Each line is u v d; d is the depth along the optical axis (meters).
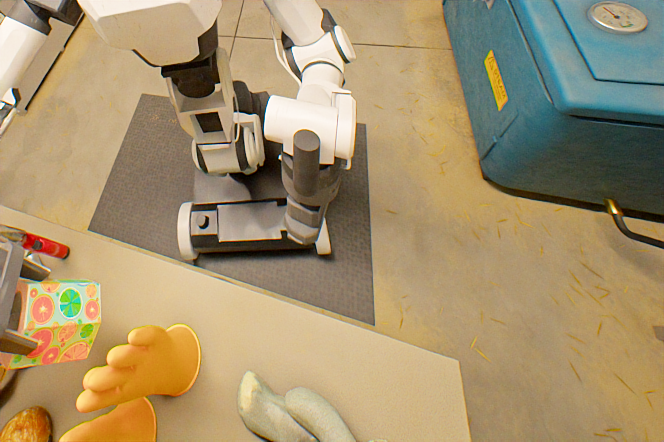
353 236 1.366
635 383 0.978
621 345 1.028
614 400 0.969
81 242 0.785
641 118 0.796
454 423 0.489
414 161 1.486
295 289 1.305
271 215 1.326
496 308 1.142
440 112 1.590
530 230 1.246
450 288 1.202
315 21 0.684
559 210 1.260
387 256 1.302
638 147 0.880
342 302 1.247
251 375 0.548
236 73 2.025
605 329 1.055
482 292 1.175
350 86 1.787
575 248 1.186
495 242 1.249
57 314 0.489
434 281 1.224
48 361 0.475
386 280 1.258
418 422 0.498
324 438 0.461
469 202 1.345
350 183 1.491
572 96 0.833
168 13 0.629
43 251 0.688
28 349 0.445
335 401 0.532
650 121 0.795
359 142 1.592
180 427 0.556
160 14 0.631
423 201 1.385
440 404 0.504
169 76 0.868
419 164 1.474
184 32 0.672
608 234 1.188
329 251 1.259
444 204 1.361
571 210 1.253
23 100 2.191
